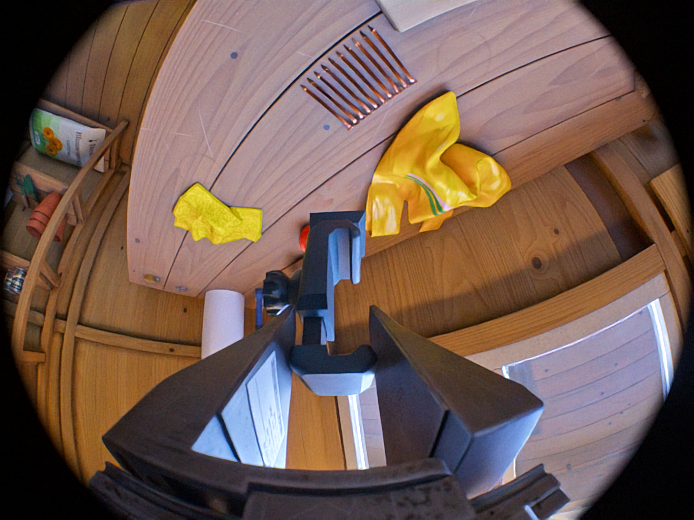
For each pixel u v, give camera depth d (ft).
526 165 1.064
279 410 0.198
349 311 2.176
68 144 1.363
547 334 0.952
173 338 3.006
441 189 0.876
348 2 0.369
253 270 1.986
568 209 1.063
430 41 0.491
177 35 0.324
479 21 0.381
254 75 0.560
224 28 0.370
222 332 2.122
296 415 2.205
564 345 0.851
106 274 2.292
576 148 0.858
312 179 1.098
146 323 2.683
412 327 1.700
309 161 0.986
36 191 0.911
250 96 0.632
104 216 2.357
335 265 0.490
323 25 0.438
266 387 0.171
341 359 0.244
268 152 0.894
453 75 0.611
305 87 0.636
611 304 0.682
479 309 1.387
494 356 1.146
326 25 0.439
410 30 0.459
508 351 1.095
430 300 1.670
